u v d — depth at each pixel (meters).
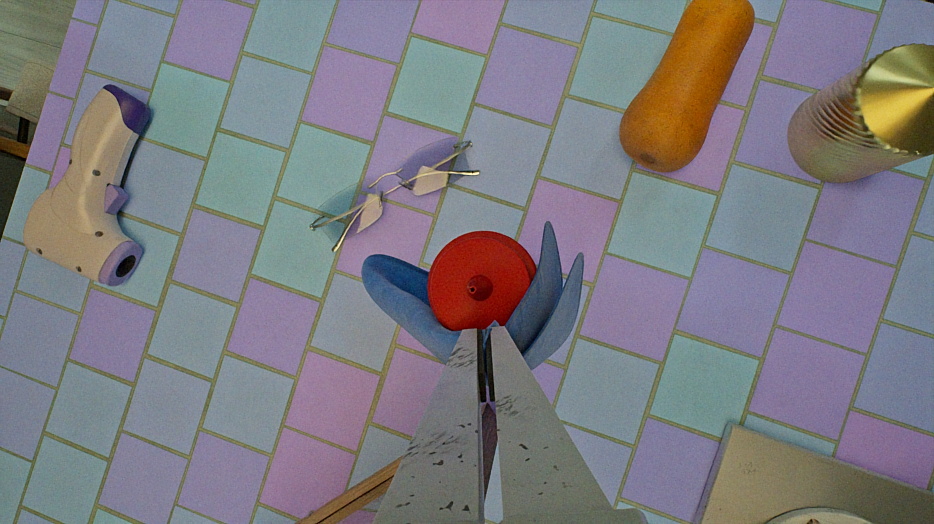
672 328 0.407
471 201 0.426
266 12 0.450
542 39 0.423
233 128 0.451
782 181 0.400
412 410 0.428
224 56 0.453
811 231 0.397
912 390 0.387
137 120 0.441
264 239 0.445
